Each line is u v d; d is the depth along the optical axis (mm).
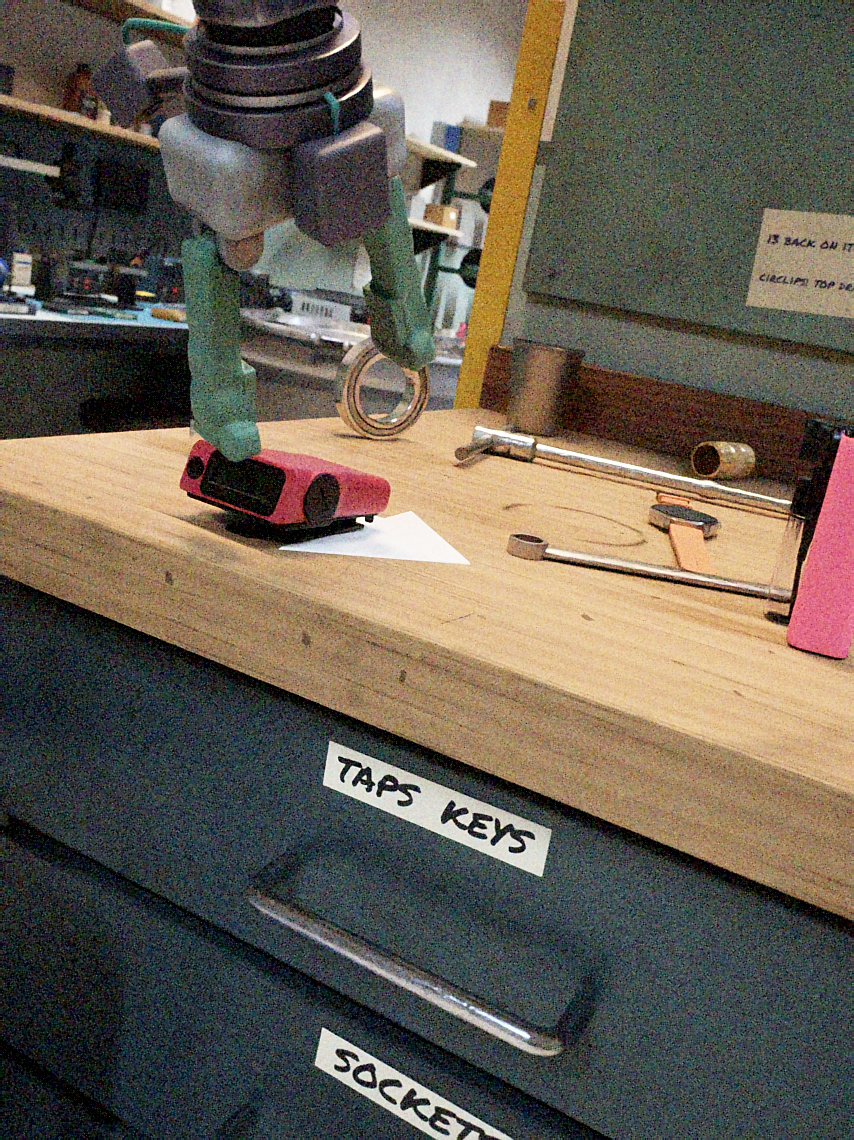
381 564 487
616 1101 435
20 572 503
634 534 656
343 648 422
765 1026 401
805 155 975
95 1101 589
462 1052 468
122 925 558
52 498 493
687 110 1017
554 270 1101
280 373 2205
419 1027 477
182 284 3128
